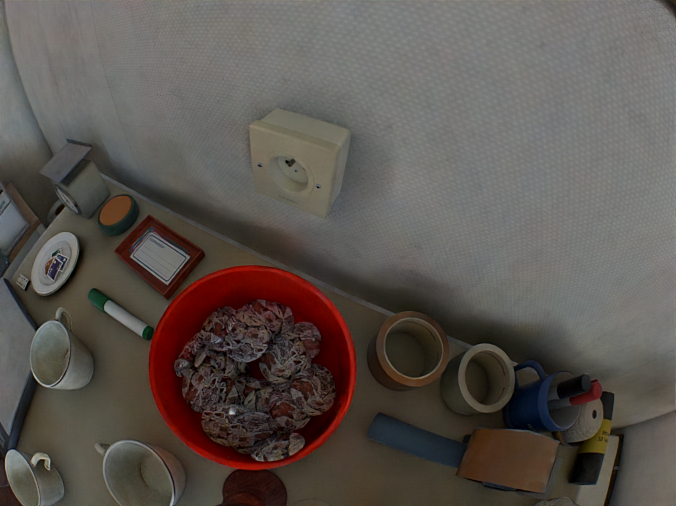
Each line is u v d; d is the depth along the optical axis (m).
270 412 0.243
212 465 0.249
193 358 0.259
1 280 0.267
